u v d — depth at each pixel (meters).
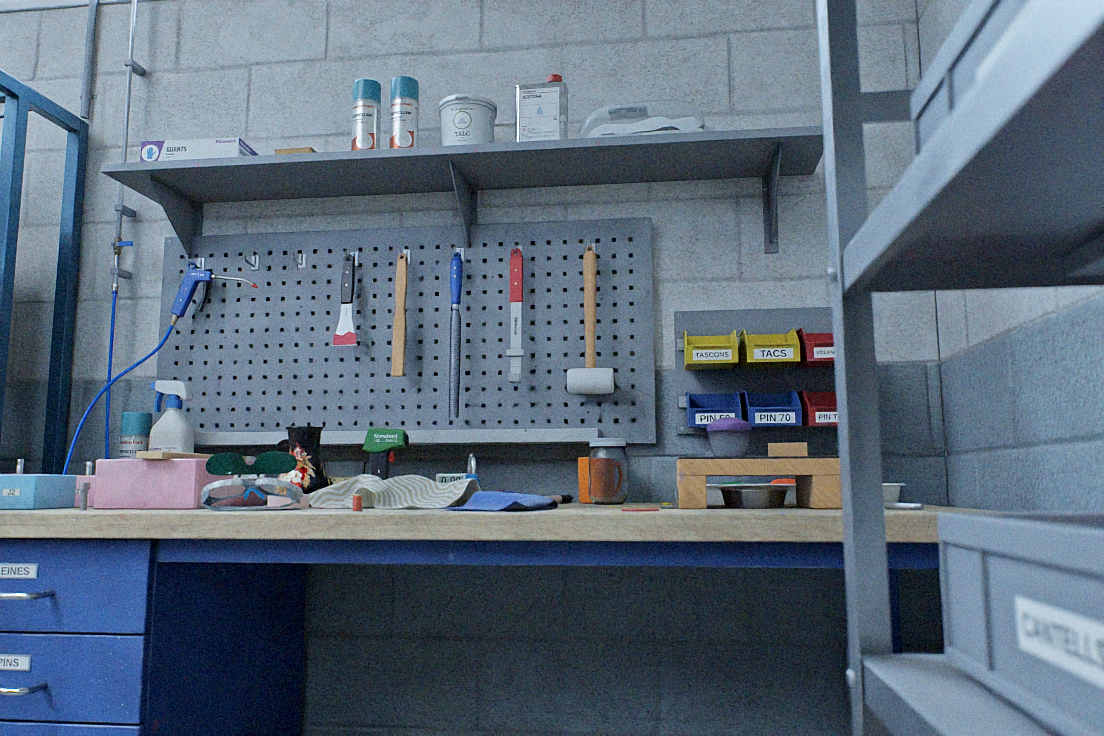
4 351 1.925
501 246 2.037
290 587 1.876
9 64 2.304
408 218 2.101
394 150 1.870
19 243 2.227
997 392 1.575
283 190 2.080
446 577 1.970
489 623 1.944
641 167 1.936
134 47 2.263
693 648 1.881
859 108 0.799
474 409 1.992
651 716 1.873
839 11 0.814
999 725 0.515
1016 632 0.532
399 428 2.009
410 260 2.061
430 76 2.144
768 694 1.849
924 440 1.878
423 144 2.122
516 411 1.979
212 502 1.433
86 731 1.344
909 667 0.676
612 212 2.038
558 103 1.921
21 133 1.990
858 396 0.764
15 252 1.964
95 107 2.253
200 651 1.510
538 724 1.900
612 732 1.878
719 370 1.943
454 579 1.967
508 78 2.117
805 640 1.854
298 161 1.896
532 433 1.856
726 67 2.050
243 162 1.912
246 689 1.671
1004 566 0.549
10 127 1.977
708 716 1.858
